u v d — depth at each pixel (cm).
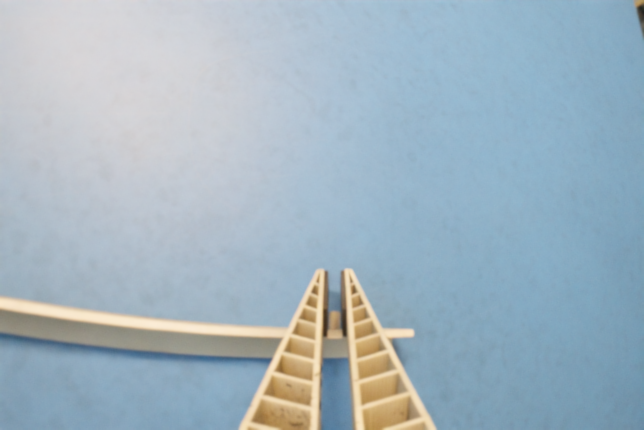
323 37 23.8
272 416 9.1
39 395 11.1
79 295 13.2
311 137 21.0
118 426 12.0
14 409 10.4
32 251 12.8
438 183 23.9
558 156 30.8
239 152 18.8
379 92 24.3
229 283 16.3
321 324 13.2
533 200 27.4
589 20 44.3
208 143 18.2
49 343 12.0
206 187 17.4
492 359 21.0
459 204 24.0
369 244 20.2
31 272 12.5
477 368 20.4
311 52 23.0
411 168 23.3
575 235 28.4
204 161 17.8
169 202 16.3
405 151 23.6
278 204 18.8
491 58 31.2
